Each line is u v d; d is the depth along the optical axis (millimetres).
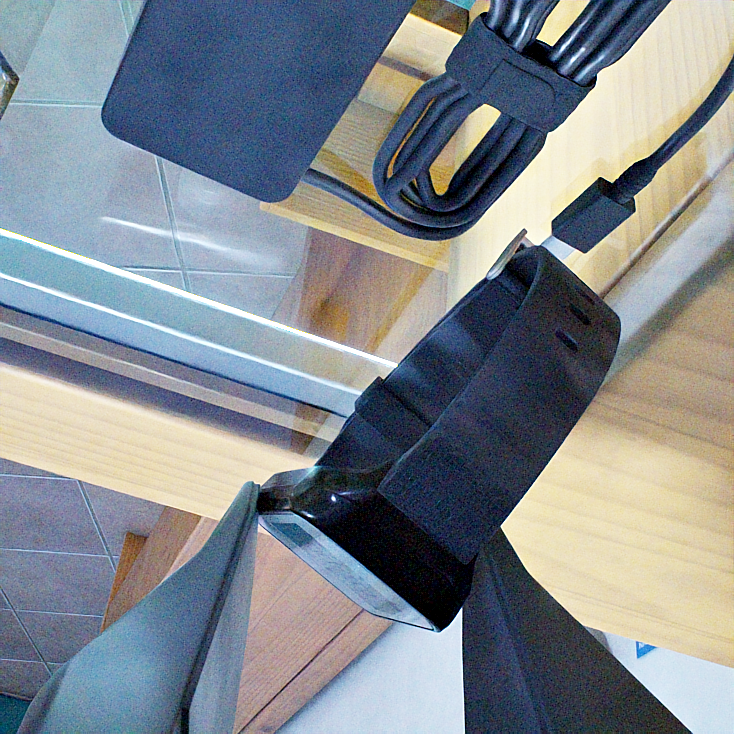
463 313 229
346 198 279
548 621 171
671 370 326
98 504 2240
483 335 231
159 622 163
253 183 246
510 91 241
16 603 2644
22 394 368
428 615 185
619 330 199
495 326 228
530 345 184
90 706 144
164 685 149
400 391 238
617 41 233
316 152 237
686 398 336
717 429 347
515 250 221
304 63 219
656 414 344
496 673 176
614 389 337
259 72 222
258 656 1657
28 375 361
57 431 383
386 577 184
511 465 181
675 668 921
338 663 1650
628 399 339
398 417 237
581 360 188
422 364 236
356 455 239
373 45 215
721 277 297
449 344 234
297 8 210
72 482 2183
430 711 1360
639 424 348
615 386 336
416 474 178
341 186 277
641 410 343
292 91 225
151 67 224
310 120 230
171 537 1698
